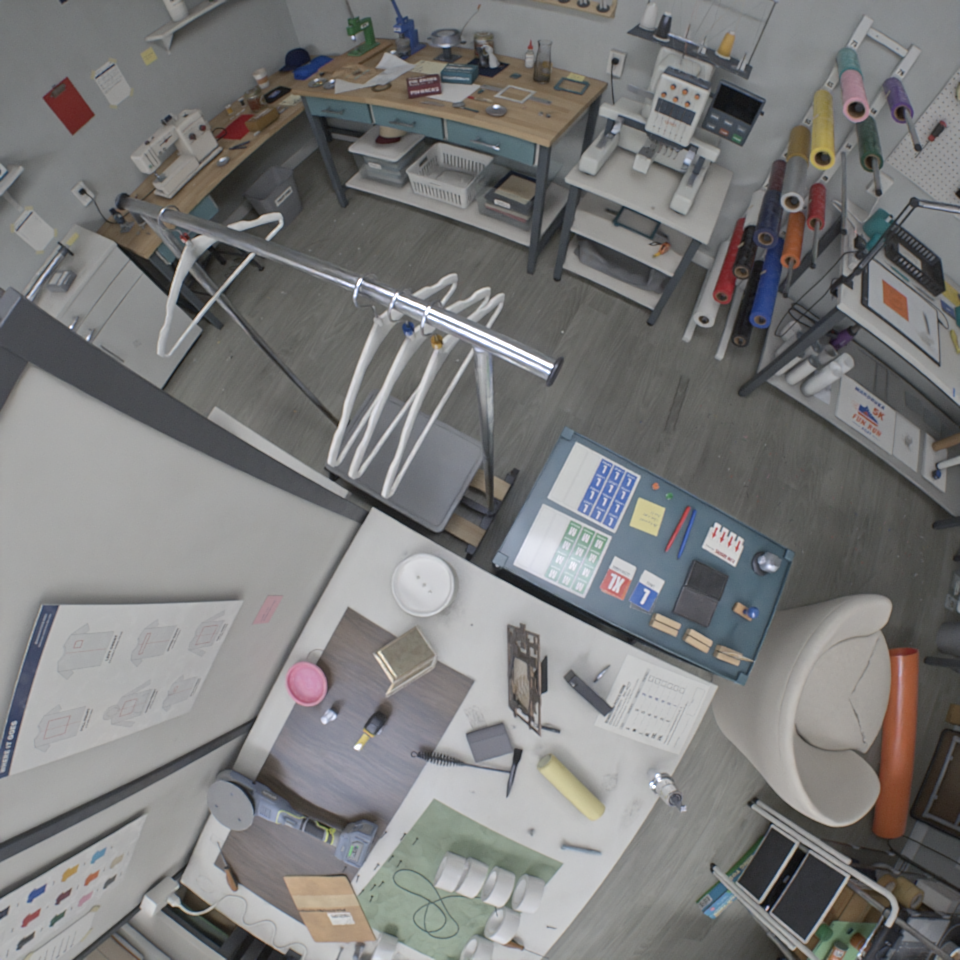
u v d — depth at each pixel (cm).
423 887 85.9
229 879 80.0
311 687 100.2
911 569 182.2
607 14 117.3
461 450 156.7
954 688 161.2
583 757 97.4
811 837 113.2
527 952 79.3
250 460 56.6
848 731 124.4
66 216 131.1
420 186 214.4
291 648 107.1
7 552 24.2
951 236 116.0
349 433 158.2
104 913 45.8
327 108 159.7
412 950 78.9
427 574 99.1
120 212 153.1
